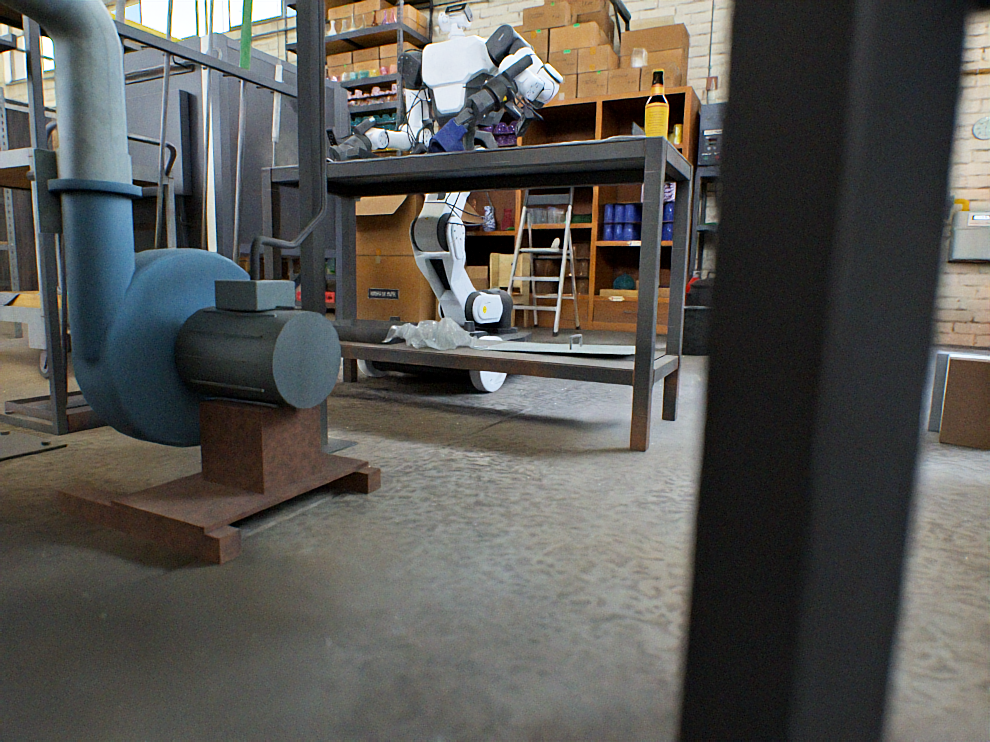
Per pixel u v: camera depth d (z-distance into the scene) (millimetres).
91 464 1328
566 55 4904
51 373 1530
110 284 997
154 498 1002
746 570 160
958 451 1579
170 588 817
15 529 989
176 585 825
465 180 2072
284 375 996
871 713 162
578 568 902
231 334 1011
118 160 988
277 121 2142
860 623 154
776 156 146
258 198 2916
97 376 1015
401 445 1533
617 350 1734
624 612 784
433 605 792
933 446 1624
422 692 625
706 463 171
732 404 162
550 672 662
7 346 3270
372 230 4952
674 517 1103
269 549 941
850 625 152
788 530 148
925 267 145
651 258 1457
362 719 585
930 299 148
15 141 4881
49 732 556
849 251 133
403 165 1731
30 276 5063
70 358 2882
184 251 1112
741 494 160
